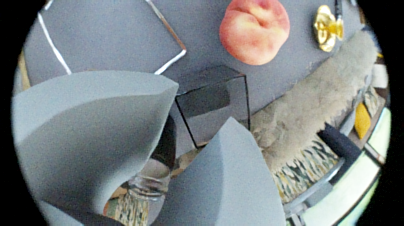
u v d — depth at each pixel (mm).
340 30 105
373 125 501
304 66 196
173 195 54
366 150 514
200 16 138
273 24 90
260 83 203
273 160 210
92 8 94
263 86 207
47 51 92
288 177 694
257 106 227
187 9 131
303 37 163
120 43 137
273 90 215
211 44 161
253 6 82
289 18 144
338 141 520
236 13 94
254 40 98
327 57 189
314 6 124
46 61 100
